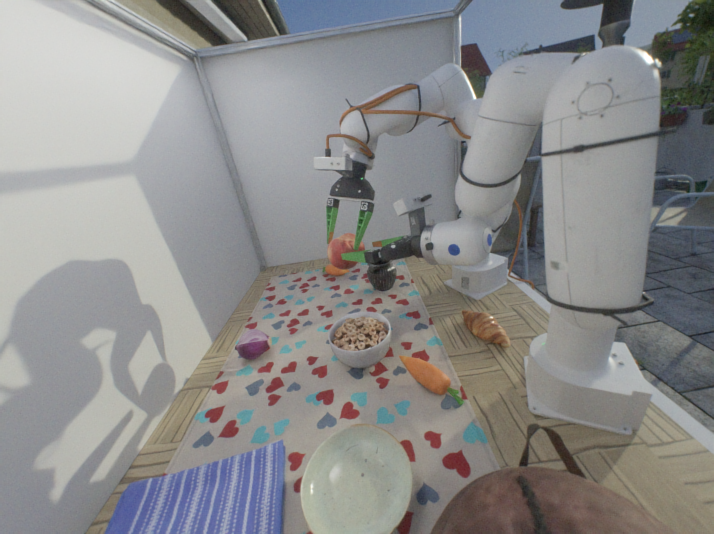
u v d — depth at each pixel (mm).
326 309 824
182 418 543
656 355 1455
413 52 926
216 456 462
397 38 909
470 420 455
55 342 388
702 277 1990
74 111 468
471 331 633
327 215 700
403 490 362
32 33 421
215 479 417
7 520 315
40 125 412
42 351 372
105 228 491
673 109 3716
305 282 1010
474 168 389
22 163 382
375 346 539
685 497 332
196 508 386
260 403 547
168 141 701
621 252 253
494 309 711
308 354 656
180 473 425
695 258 2222
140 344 526
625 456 379
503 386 504
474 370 546
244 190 1071
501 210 470
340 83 950
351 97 968
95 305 452
